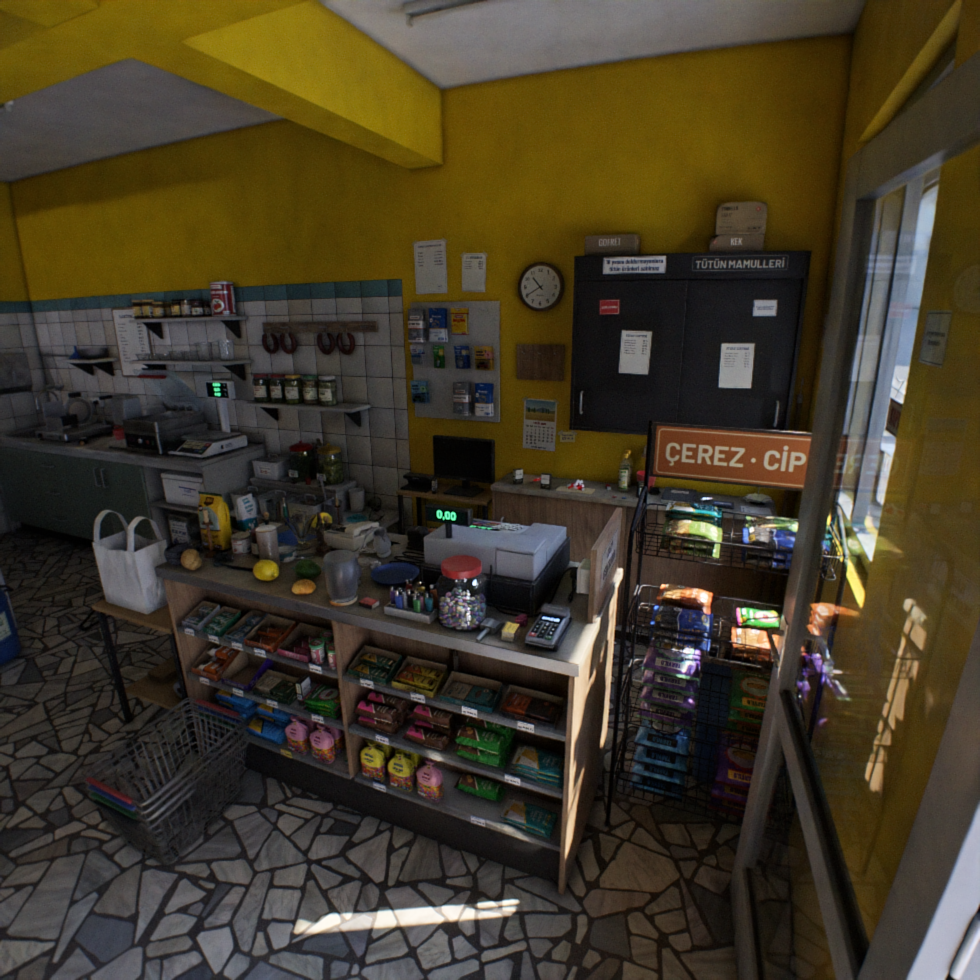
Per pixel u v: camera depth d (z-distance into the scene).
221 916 1.705
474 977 1.548
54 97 2.879
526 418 3.374
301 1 1.416
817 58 2.372
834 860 0.971
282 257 3.712
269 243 3.721
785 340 2.594
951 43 1.268
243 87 1.972
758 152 2.564
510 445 3.462
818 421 1.293
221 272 3.939
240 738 2.151
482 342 3.335
